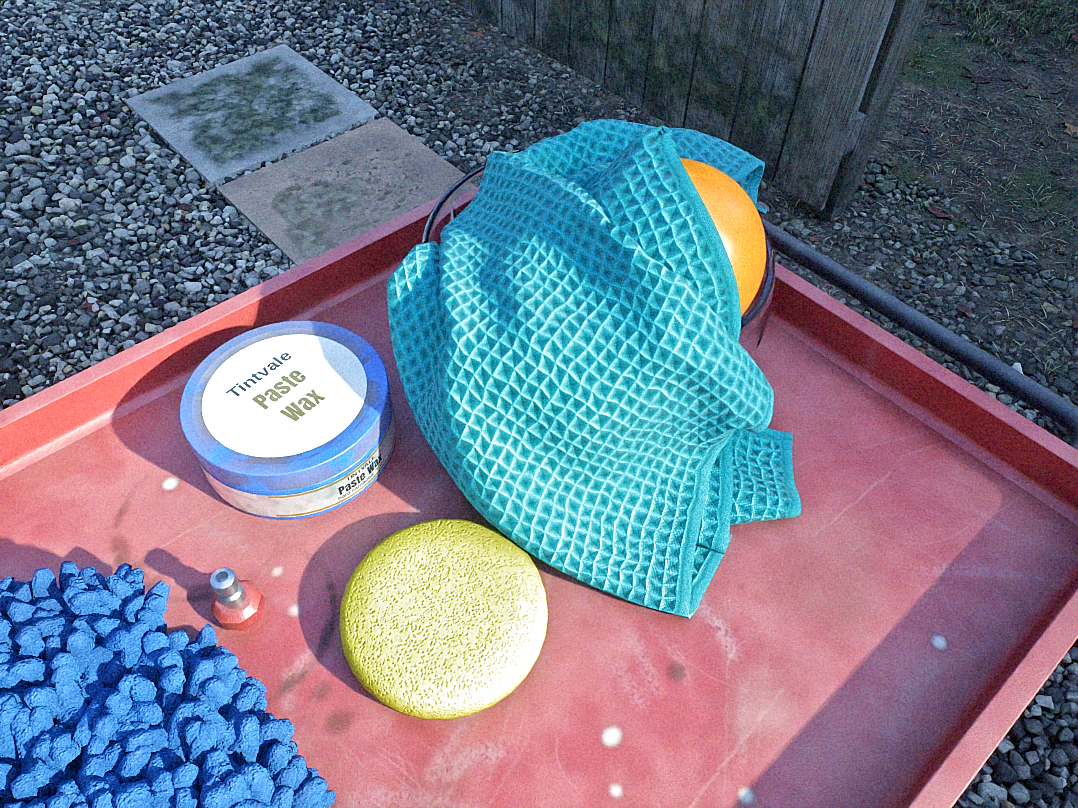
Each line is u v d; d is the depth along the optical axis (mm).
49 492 457
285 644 402
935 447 486
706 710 384
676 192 387
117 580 373
